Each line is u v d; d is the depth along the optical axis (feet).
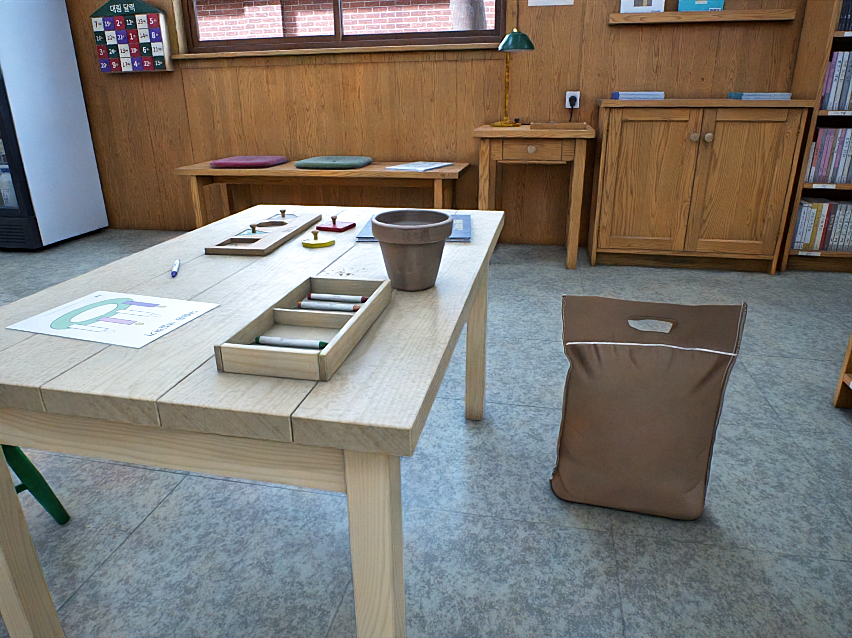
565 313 3.571
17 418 2.110
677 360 3.433
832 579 3.200
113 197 11.840
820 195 8.990
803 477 4.058
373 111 10.100
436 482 4.090
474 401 4.788
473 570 3.328
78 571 3.345
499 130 8.288
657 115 8.070
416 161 10.247
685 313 3.352
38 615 2.571
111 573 3.331
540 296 7.731
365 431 1.629
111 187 11.767
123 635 2.940
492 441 4.558
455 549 3.485
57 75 10.396
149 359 2.031
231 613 3.067
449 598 3.145
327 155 10.556
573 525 3.660
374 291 2.541
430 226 2.497
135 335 2.227
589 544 3.503
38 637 2.576
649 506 3.679
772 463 4.219
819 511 3.725
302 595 3.176
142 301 2.596
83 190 11.197
